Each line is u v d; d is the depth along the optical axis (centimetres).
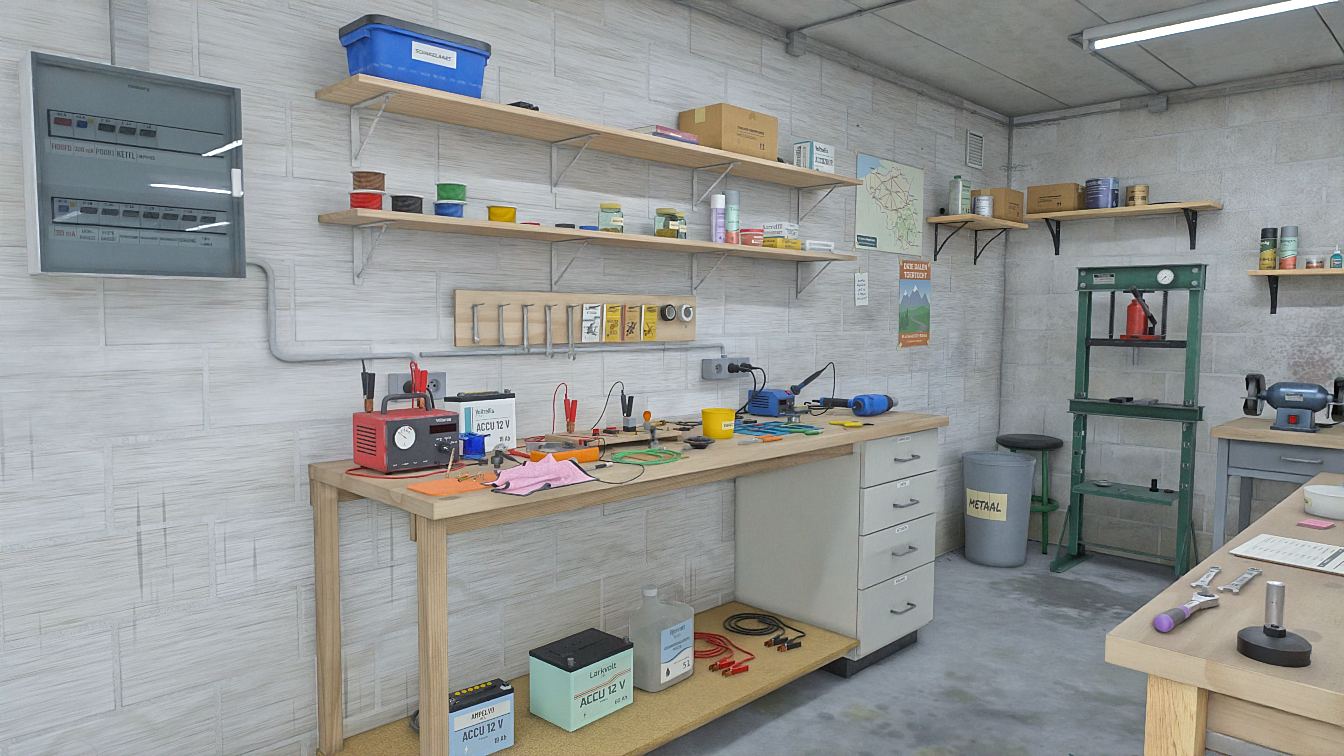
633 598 297.5
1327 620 124.8
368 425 202.2
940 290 441.5
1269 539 168.5
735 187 323.3
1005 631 347.6
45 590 177.2
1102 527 463.6
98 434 182.3
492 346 251.0
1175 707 114.9
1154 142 437.1
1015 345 492.5
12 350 171.2
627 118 283.0
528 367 260.4
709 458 228.9
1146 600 386.9
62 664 180.0
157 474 190.7
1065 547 474.8
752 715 273.3
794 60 344.5
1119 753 251.1
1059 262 473.0
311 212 211.5
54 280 175.3
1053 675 305.3
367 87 198.8
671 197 299.6
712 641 292.5
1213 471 425.5
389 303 227.3
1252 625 122.5
